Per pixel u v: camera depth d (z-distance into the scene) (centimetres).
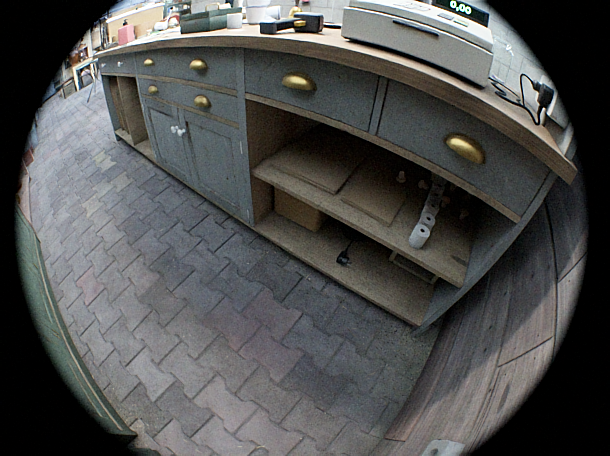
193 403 73.0
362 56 41.8
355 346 93.8
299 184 89.8
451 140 44.0
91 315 87.4
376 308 105.3
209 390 77.5
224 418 70.6
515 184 40.0
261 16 70.4
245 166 92.4
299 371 86.3
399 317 93.0
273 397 78.6
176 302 100.4
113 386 68.5
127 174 155.3
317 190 88.3
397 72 40.0
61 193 140.1
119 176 153.7
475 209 88.7
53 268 98.1
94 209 131.6
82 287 95.6
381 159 104.0
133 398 67.5
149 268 110.0
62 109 295.1
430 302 94.4
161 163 142.6
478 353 51.1
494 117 33.2
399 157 106.6
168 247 118.8
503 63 136.7
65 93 361.2
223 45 57.5
